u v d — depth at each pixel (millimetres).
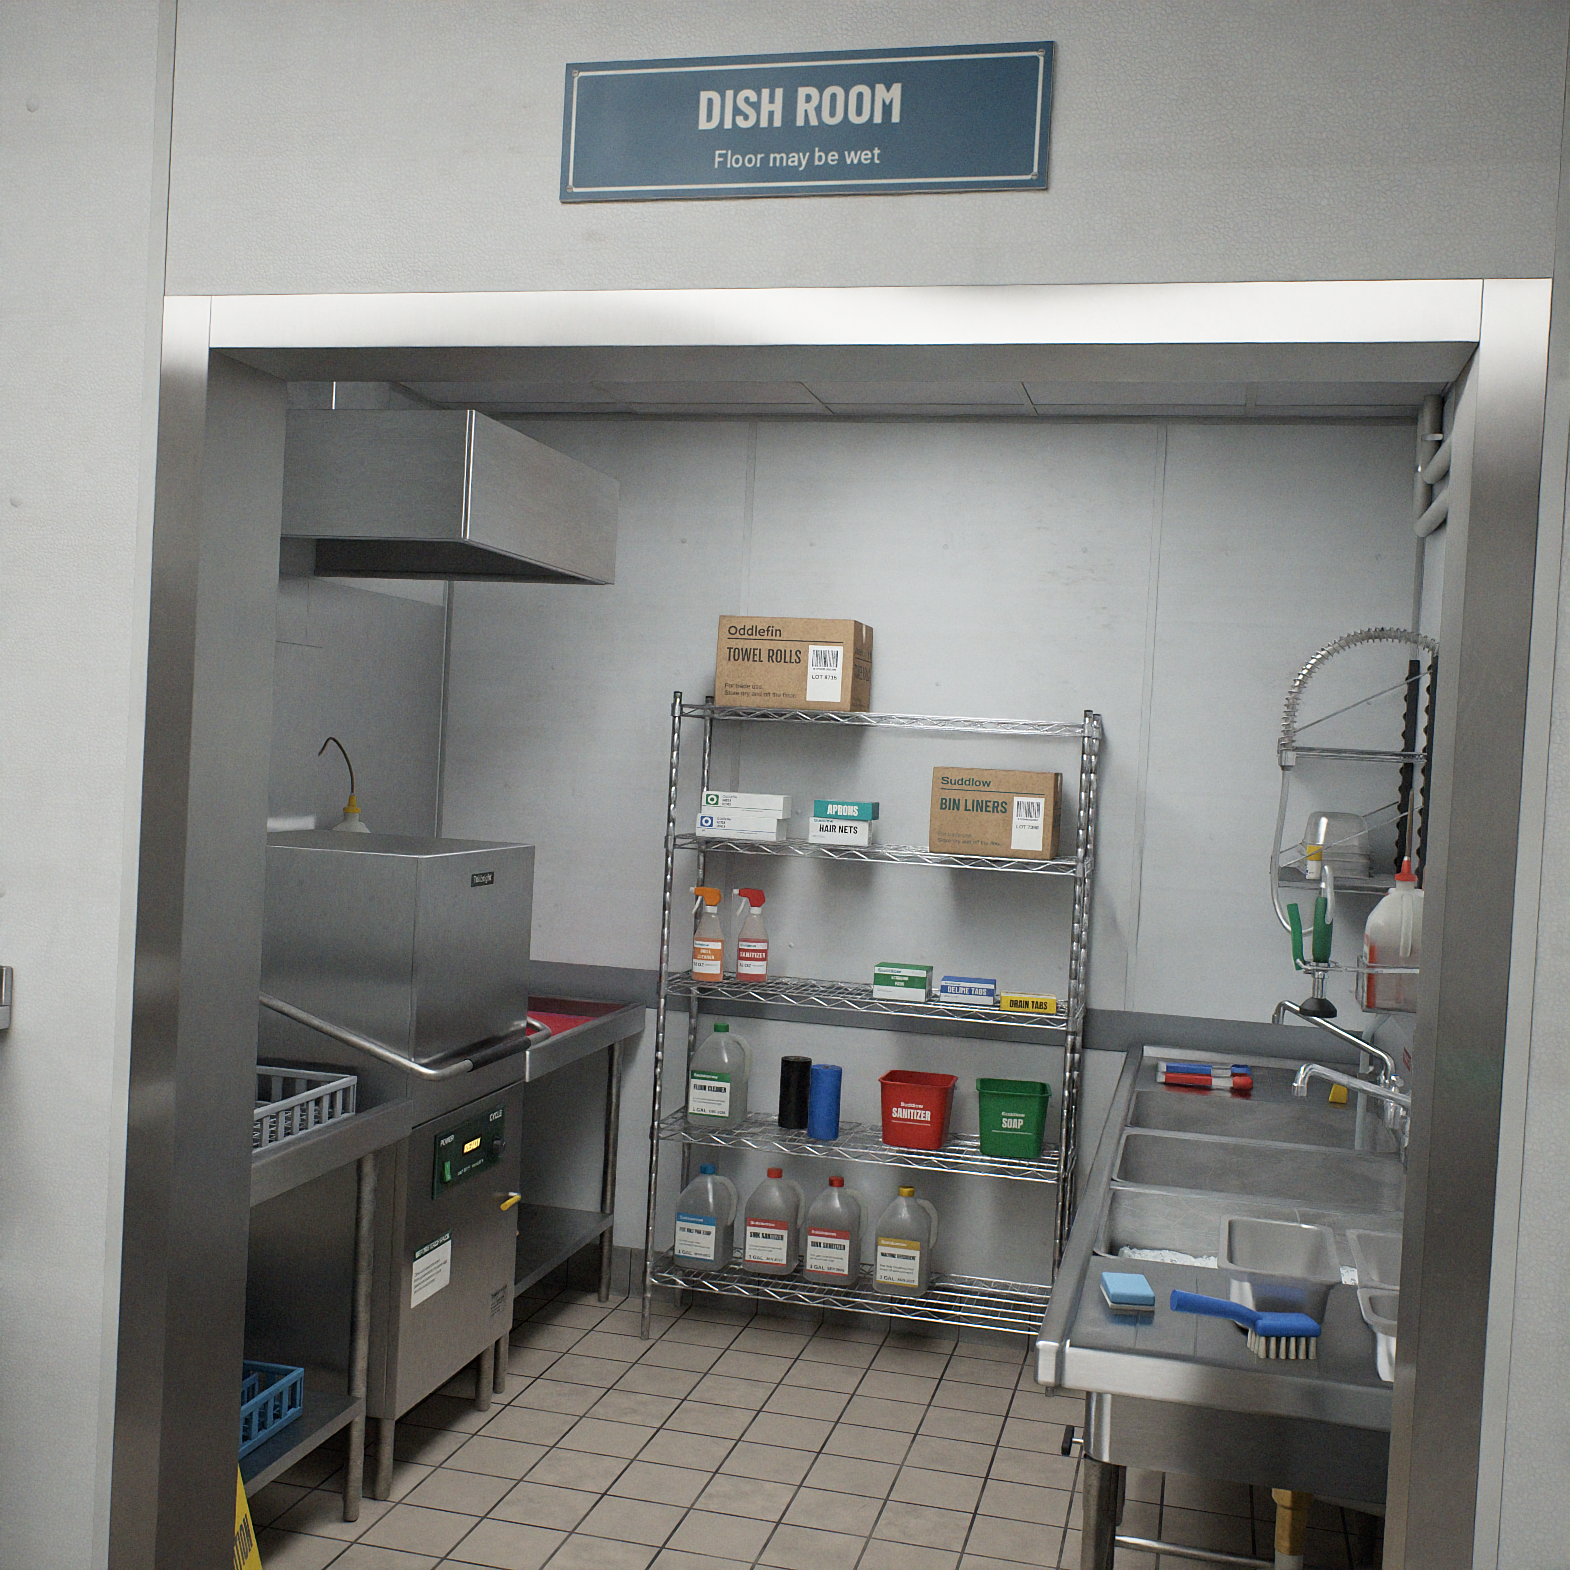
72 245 1787
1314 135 1491
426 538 3674
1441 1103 1473
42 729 1802
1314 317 1491
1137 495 5034
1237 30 1506
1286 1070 4861
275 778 4400
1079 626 5079
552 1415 4442
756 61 1604
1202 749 4998
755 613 5315
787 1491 4062
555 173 1659
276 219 1731
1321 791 4920
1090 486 5067
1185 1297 2460
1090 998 5083
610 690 5431
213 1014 1826
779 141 1599
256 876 1893
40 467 1799
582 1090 5468
